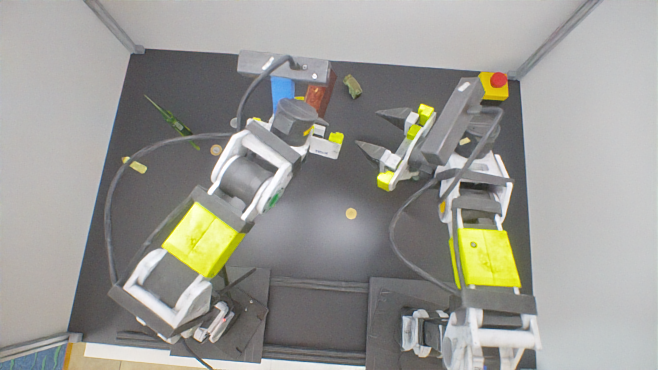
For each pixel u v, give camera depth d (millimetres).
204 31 848
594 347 598
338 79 917
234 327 738
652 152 515
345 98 904
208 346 737
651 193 512
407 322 652
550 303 729
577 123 687
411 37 814
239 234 411
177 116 889
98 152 833
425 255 811
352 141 876
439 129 420
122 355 758
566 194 705
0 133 575
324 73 434
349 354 741
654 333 489
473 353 400
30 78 626
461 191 473
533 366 756
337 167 860
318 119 609
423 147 420
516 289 404
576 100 694
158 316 368
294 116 428
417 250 814
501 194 478
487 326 408
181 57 929
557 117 752
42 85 654
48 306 707
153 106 895
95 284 790
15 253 621
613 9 608
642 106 538
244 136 429
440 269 804
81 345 1412
